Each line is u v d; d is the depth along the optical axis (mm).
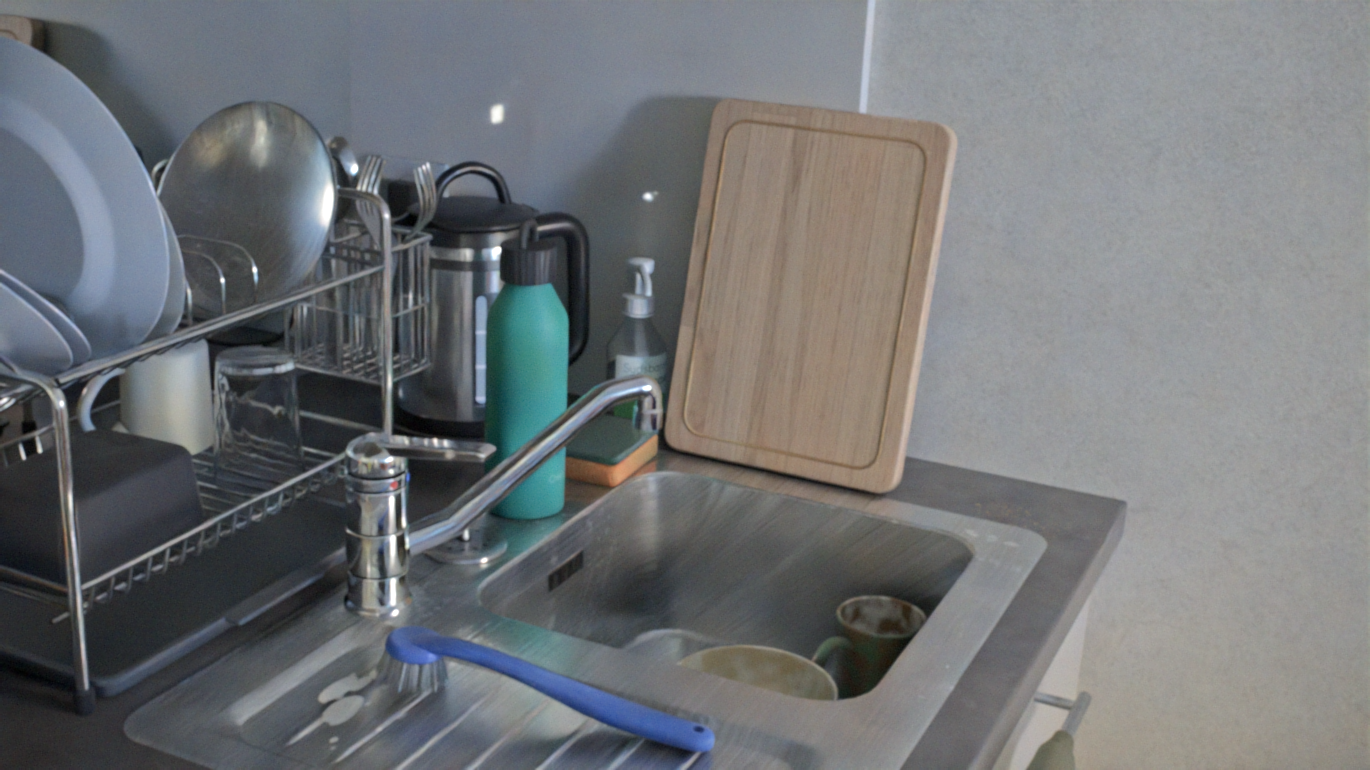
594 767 1058
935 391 1576
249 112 1331
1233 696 1527
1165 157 1420
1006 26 1450
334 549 1295
